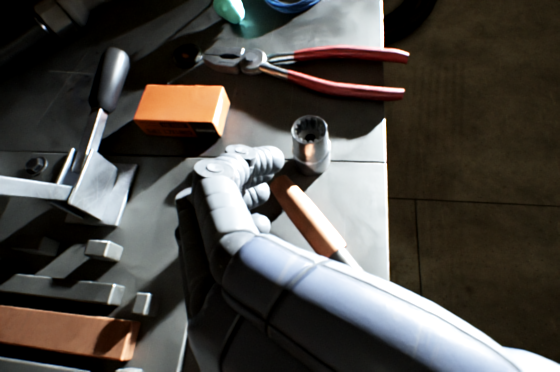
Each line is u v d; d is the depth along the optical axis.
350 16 0.341
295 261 0.073
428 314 0.063
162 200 0.268
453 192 1.114
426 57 1.379
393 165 1.187
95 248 0.236
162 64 0.348
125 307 0.234
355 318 0.063
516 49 1.334
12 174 0.311
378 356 0.060
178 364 0.213
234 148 0.128
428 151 1.192
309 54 0.313
